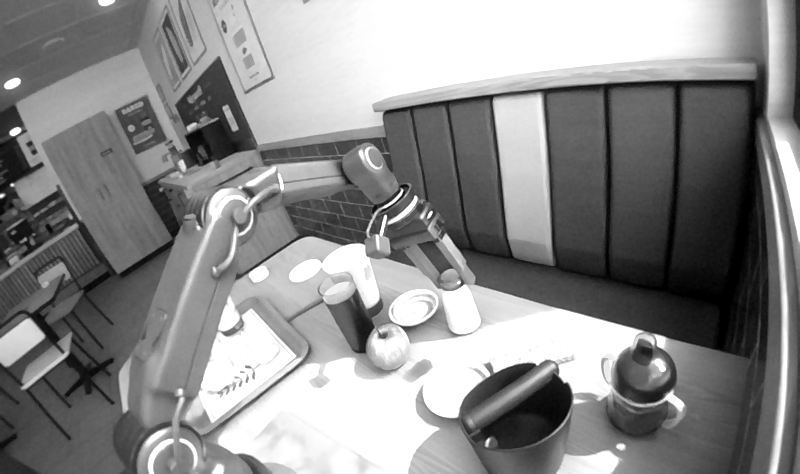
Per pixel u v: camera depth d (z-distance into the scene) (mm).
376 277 812
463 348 555
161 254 4245
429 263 564
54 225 5191
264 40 1755
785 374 183
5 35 1639
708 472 275
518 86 888
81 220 3788
